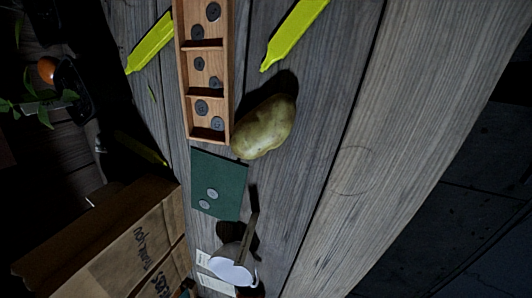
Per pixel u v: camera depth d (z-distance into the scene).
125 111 0.292
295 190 0.259
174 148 0.293
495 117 0.738
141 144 0.309
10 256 0.244
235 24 0.186
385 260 1.328
